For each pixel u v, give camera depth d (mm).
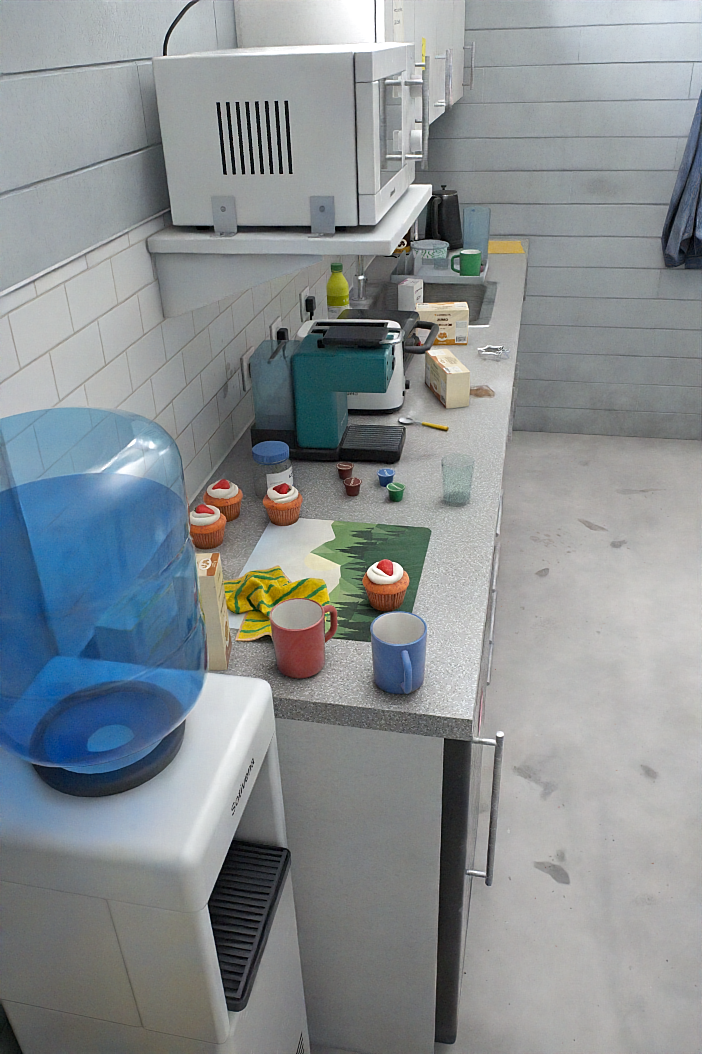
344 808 1319
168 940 971
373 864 1372
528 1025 1702
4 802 973
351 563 1524
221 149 1395
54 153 1186
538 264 3743
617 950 1833
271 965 1250
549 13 3267
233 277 1484
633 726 2410
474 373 2318
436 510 1680
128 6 1361
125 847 917
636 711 2461
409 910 1412
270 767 1203
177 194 1448
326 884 1422
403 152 1622
